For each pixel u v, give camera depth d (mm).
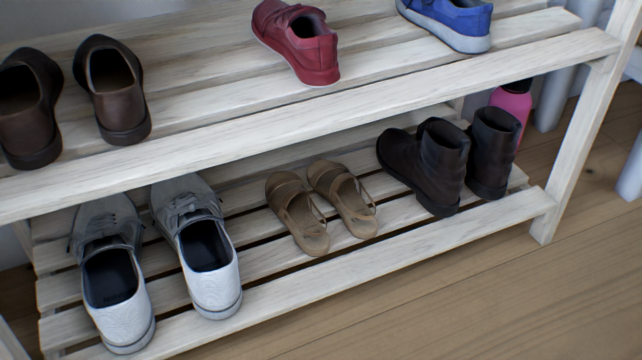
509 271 772
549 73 953
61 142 448
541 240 803
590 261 786
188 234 683
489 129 690
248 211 861
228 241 617
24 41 587
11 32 603
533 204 746
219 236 675
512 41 597
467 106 981
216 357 673
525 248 804
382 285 754
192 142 457
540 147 981
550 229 785
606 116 1052
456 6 604
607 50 582
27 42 586
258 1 662
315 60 499
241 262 671
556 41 587
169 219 652
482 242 813
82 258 585
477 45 556
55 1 602
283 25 527
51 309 633
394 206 743
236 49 593
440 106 921
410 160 742
